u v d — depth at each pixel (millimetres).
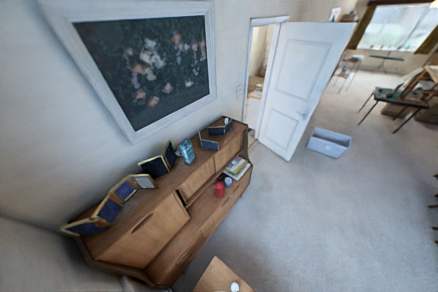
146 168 877
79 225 643
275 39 1879
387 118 3537
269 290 1433
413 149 2752
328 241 1717
